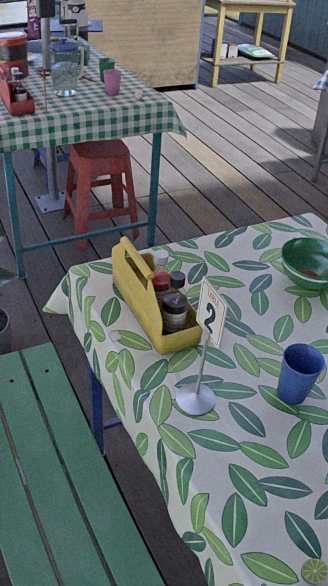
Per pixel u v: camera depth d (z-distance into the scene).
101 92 2.089
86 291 1.122
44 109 1.920
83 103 1.982
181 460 0.816
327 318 1.093
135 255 0.966
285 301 1.129
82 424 1.212
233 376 0.959
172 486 0.848
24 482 1.540
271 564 0.684
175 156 3.310
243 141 3.563
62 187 2.936
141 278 1.158
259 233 1.330
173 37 3.952
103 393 1.837
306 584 0.660
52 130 1.885
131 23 3.737
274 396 0.926
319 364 0.884
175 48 4.022
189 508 0.794
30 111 1.871
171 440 0.845
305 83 4.774
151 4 3.700
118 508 1.051
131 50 3.881
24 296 2.206
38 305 2.172
